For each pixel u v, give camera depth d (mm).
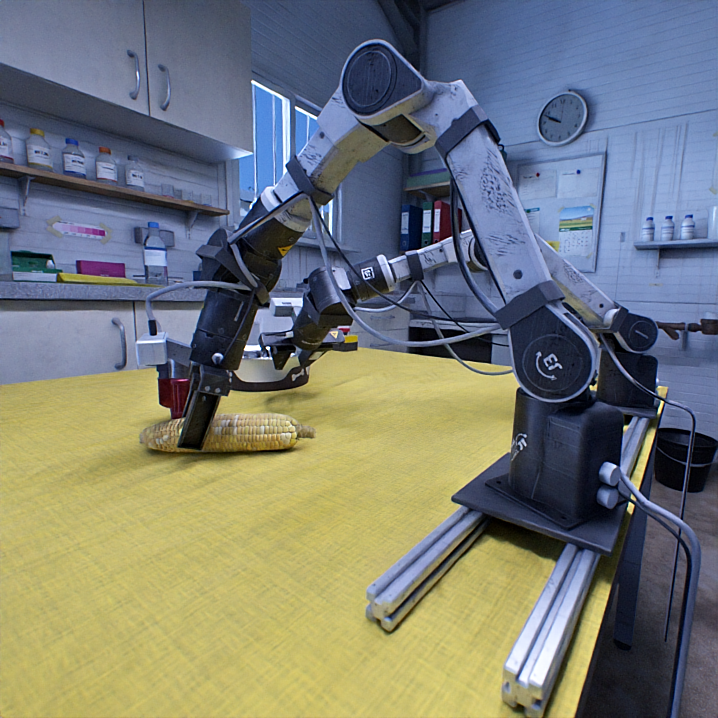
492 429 613
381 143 413
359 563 296
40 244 1400
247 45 1639
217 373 432
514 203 329
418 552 278
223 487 402
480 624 244
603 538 293
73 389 759
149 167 1653
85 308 1061
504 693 196
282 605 253
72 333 1043
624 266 2376
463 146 337
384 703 195
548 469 328
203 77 1509
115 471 429
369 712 190
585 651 228
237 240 454
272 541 318
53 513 346
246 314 436
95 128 1494
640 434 551
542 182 2570
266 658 216
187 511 356
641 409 661
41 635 225
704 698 931
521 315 312
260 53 2006
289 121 2181
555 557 311
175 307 1249
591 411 312
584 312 678
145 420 597
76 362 1057
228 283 448
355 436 561
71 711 186
